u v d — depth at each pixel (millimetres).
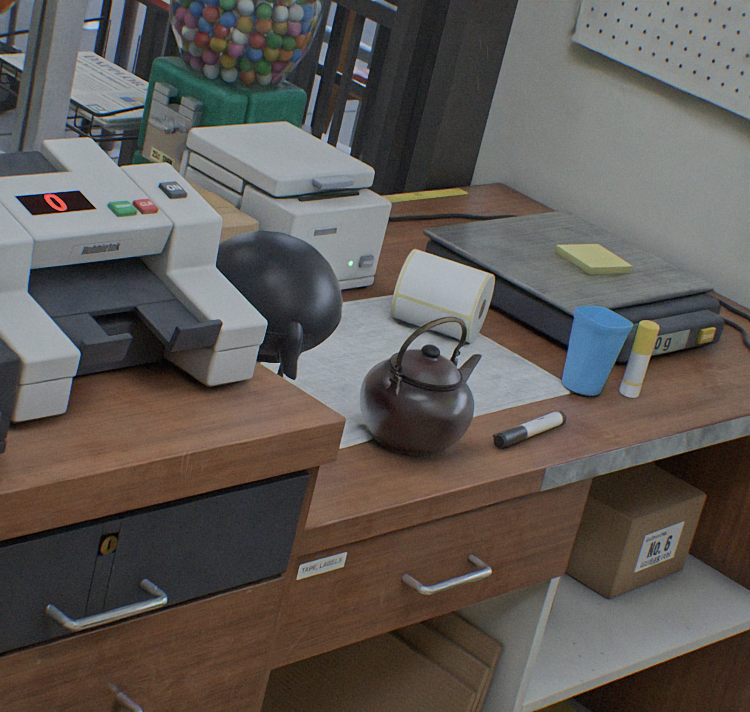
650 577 3118
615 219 3293
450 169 3348
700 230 3189
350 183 2777
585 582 3073
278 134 2872
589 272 2928
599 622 2987
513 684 2723
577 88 3311
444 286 2723
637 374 2714
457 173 3365
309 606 2287
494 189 3391
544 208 3359
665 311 2905
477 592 2514
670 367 2855
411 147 3436
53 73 2300
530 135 3385
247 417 2054
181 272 2100
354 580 2326
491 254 2914
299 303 2274
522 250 2958
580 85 3306
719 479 3197
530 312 2844
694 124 3173
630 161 3260
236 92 3092
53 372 1916
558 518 2571
